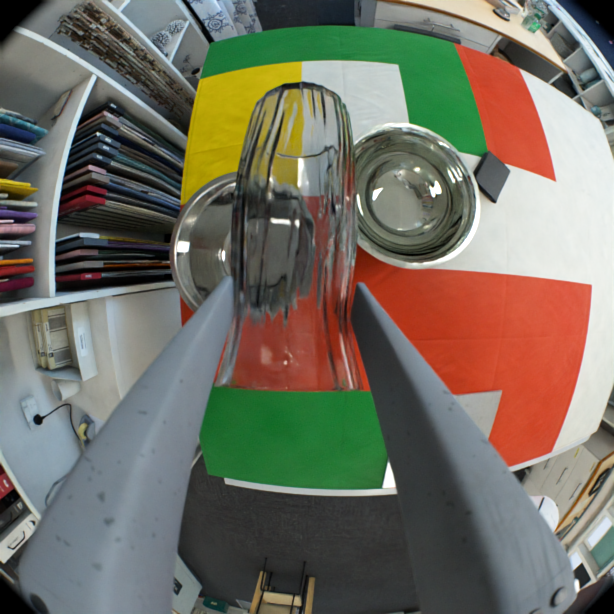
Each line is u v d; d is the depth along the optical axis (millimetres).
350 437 579
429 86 434
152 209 848
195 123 498
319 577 1929
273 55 452
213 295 89
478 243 488
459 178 385
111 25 234
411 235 490
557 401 517
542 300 487
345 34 422
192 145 508
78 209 551
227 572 2082
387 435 66
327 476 604
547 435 535
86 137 476
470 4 316
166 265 953
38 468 458
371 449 580
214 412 601
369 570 1848
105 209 631
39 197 359
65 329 631
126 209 693
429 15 418
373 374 82
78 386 661
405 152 424
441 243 429
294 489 624
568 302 476
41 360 564
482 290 502
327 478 605
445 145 358
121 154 575
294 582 1994
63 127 327
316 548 1809
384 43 418
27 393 513
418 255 425
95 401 674
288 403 578
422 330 528
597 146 359
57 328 599
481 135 443
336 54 440
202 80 475
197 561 2103
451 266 502
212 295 89
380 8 446
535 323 497
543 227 459
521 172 444
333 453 590
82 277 529
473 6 317
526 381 520
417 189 478
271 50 448
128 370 709
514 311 500
